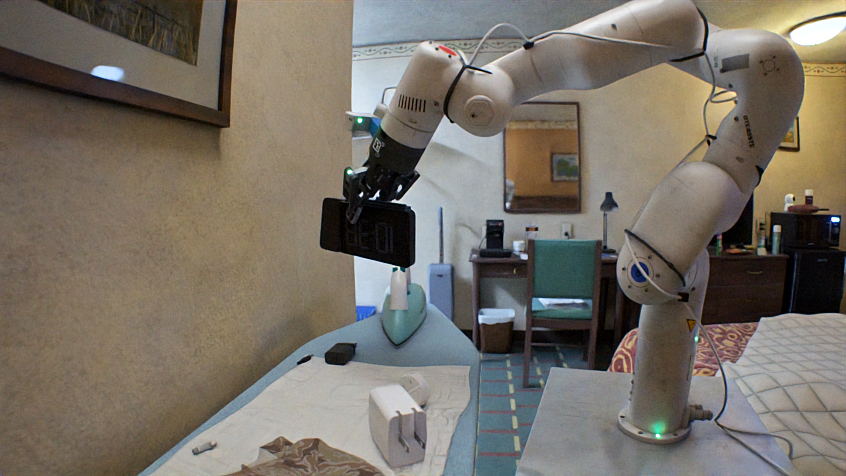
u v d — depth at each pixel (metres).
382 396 0.438
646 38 0.395
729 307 2.509
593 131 2.975
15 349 0.269
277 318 0.796
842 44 2.280
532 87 0.555
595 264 2.212
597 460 0.496
